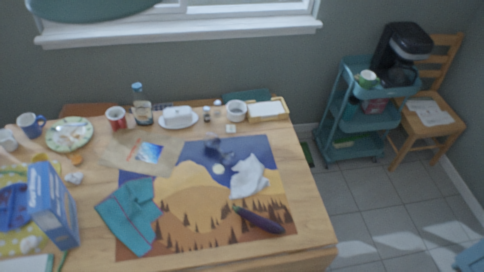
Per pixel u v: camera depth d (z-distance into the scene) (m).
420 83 1.882
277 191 1.365
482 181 2.109
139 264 1.140
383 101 2.116
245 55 1.971
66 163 1.406
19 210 1.238
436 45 2.183
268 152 1.502
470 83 2.131
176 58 1.901
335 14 1.868
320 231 1.257
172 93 2.094
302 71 2.151
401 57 1.733
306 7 1.890
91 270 1.115
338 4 1.822
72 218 1.171
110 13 0.662
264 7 1.872
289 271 1.299
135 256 1.157
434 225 2.117
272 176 1.414
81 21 0.652
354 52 2.108
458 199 2.260
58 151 1.423
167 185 1.358
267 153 1.498
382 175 2.371
